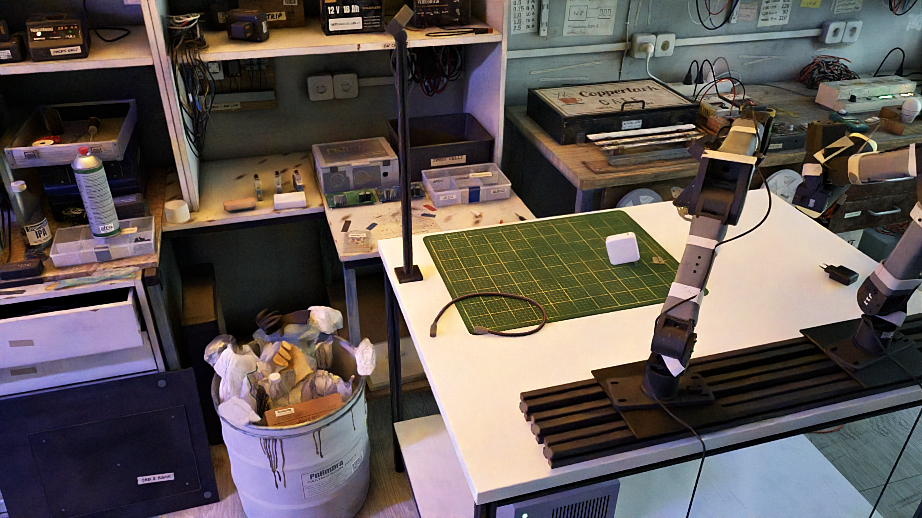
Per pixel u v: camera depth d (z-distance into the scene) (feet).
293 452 6.120
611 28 8.807
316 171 7.667
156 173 7.830
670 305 4.101
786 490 6.463
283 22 7.106
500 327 5.075
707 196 4.172
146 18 6.041
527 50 8.567
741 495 6.407
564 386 4.363
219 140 8.068
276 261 9.078
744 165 4.053
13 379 6.245
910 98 9.008
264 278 9.152
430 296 5.412
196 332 7.022
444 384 4.561
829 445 7.956
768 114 4.607
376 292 9.226
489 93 7.697
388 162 7.463
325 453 6.279
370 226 6.858
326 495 6.539
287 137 8.287
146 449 6.779
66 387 6.442
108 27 6.994
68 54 6.064
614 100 8.178
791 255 6.012
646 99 8.224
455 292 5.448
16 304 6.523
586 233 6.272
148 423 6.713
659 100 8.200
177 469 6.927
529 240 6.151
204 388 7.392
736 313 5.277
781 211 6.707
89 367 6.409
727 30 9.323
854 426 8.216
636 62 9.162
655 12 8.879
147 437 6.748
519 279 5.618
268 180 7.716
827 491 6.459
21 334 5.780
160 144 7.877
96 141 6.579
